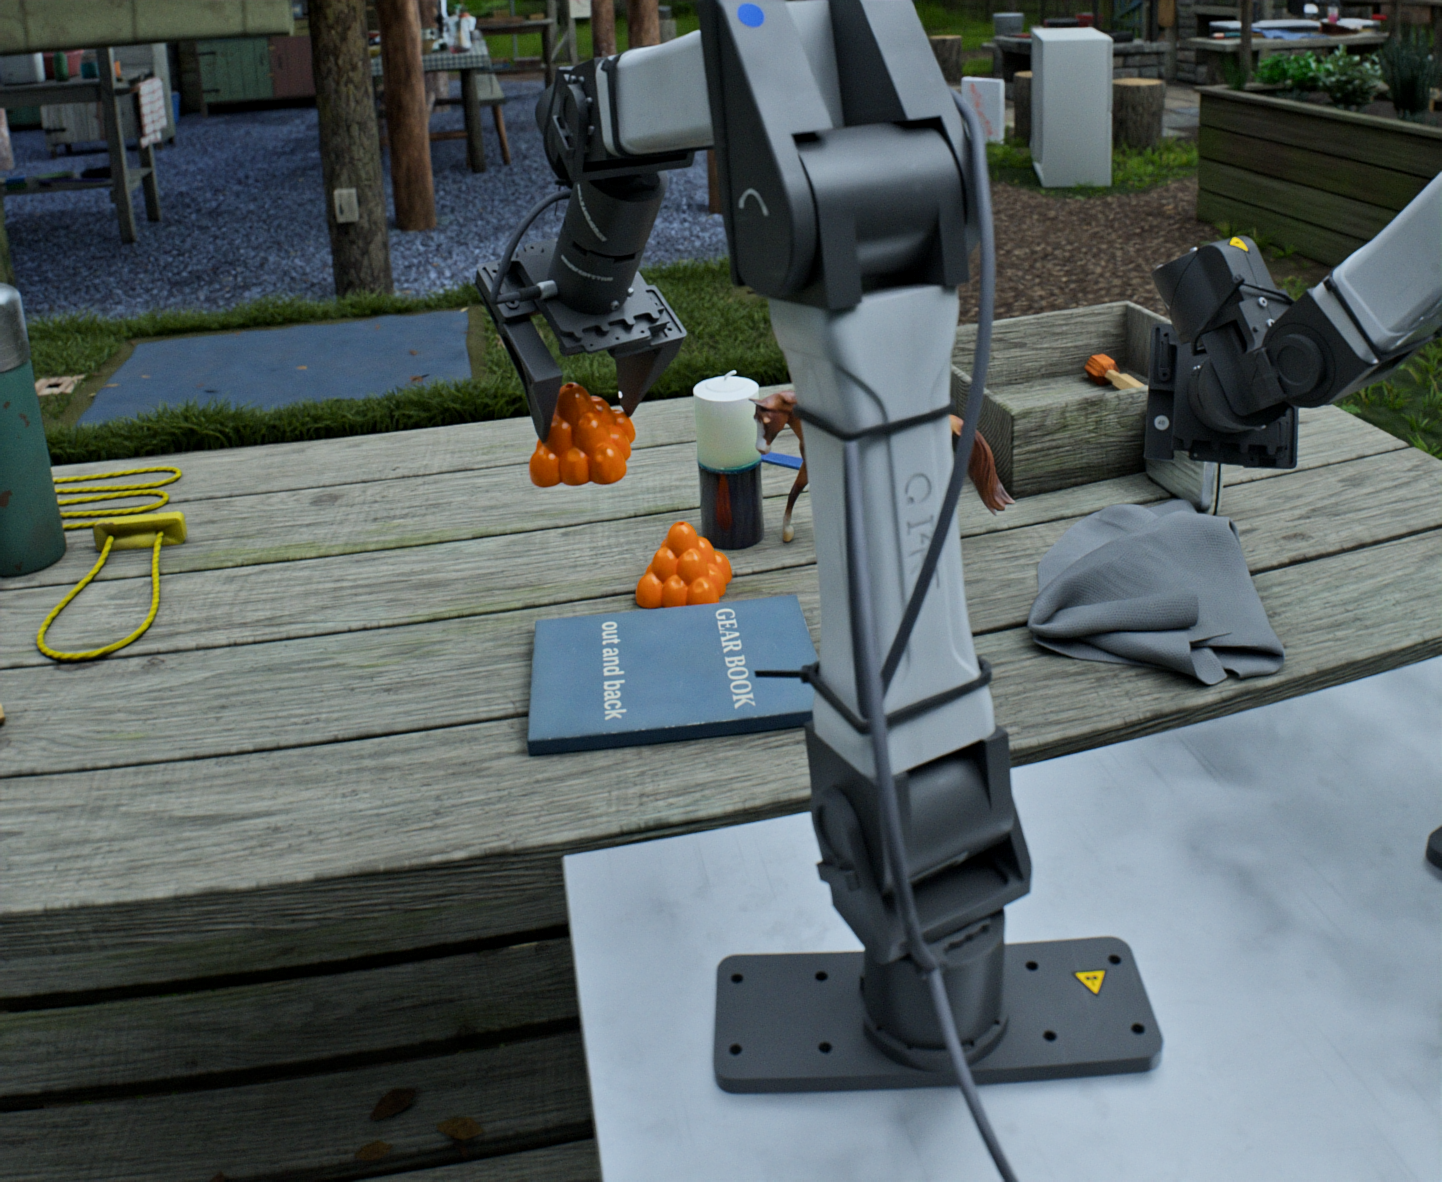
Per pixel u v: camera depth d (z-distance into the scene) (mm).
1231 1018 474
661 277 3211
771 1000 494
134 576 987
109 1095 941
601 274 744
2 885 613
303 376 2577
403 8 5410
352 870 642
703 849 606
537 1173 874
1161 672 802
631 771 729
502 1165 880
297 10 10653
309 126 9607
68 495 1144
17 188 5474
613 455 796
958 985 447
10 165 8074
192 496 1142
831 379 449
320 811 691
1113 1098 440
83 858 640
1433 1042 446
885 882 444
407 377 2554
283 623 910
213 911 624
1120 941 514
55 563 1003
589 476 799
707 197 6116
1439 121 3908
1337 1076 437
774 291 445
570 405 801
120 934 613
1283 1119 420
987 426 1115
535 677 812
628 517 1088
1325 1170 396
